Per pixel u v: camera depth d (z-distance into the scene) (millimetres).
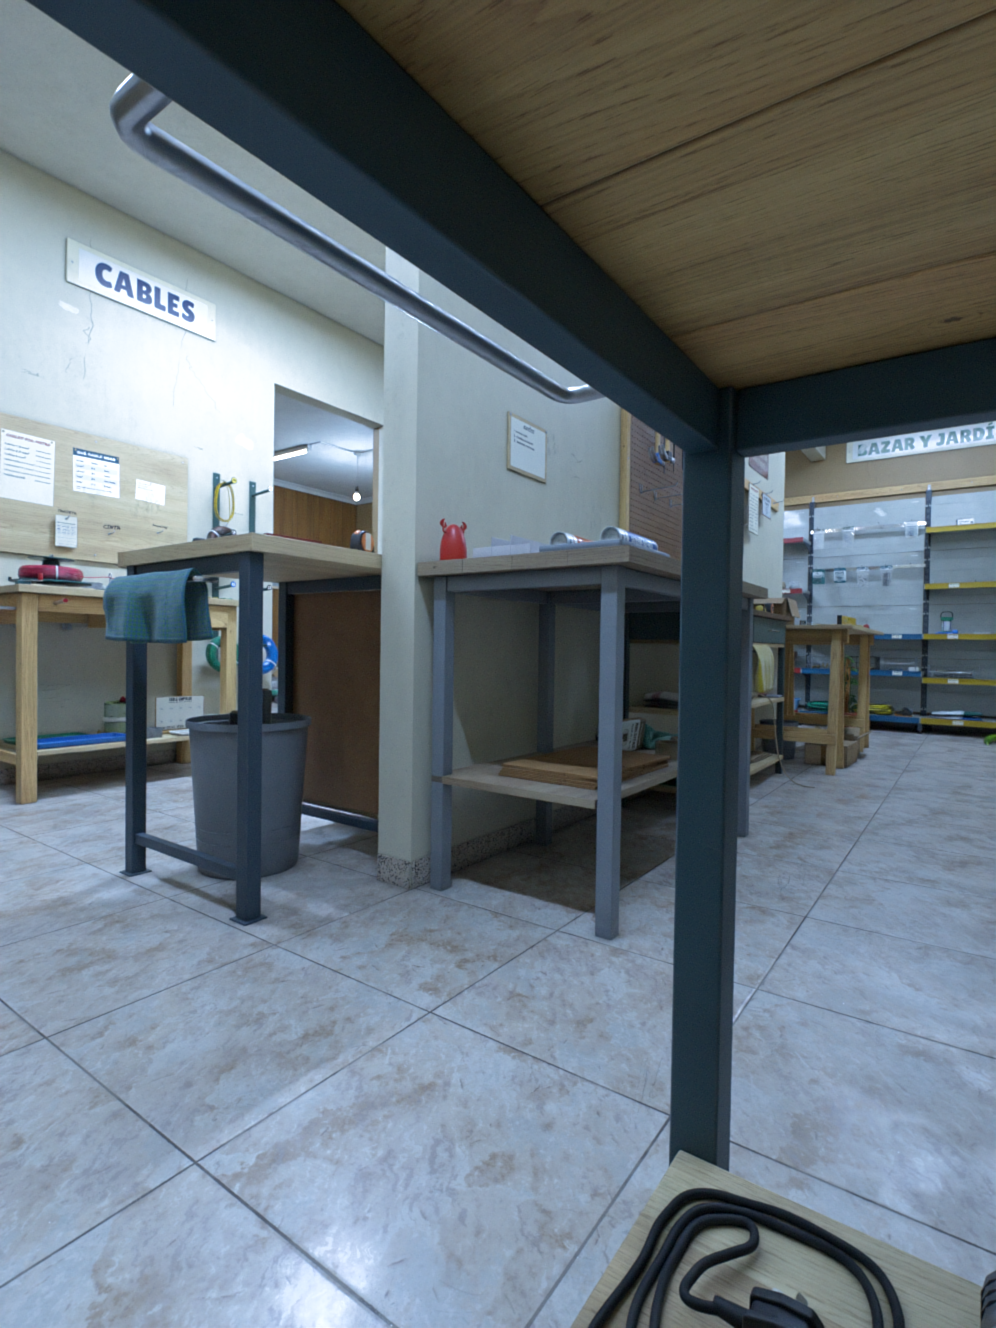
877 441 5912
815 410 504
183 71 188
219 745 1782
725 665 535
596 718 2595
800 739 3590
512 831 2135
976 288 385
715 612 539
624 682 2705
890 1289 427
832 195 309
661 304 410
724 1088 553
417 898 1699
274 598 8689
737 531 548
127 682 1841
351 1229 728
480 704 1992
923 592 5729
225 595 3816
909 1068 1026
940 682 5338
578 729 2481
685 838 554
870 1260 447
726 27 226
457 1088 966
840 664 3639
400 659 1780
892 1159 840
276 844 1852
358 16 224
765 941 1474
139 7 169
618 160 289
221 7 185
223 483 3700
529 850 2119
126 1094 941
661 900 1710
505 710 2097
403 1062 1025
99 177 3067
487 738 2024
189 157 255
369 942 1441
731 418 531
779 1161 835
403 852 1777
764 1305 389
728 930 552
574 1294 658
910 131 270
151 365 3448
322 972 1305
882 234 337
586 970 1330
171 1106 918
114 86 2561
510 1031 1113
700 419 501
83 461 3181
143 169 3012
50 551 3078
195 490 3657
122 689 3368
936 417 460
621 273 376
